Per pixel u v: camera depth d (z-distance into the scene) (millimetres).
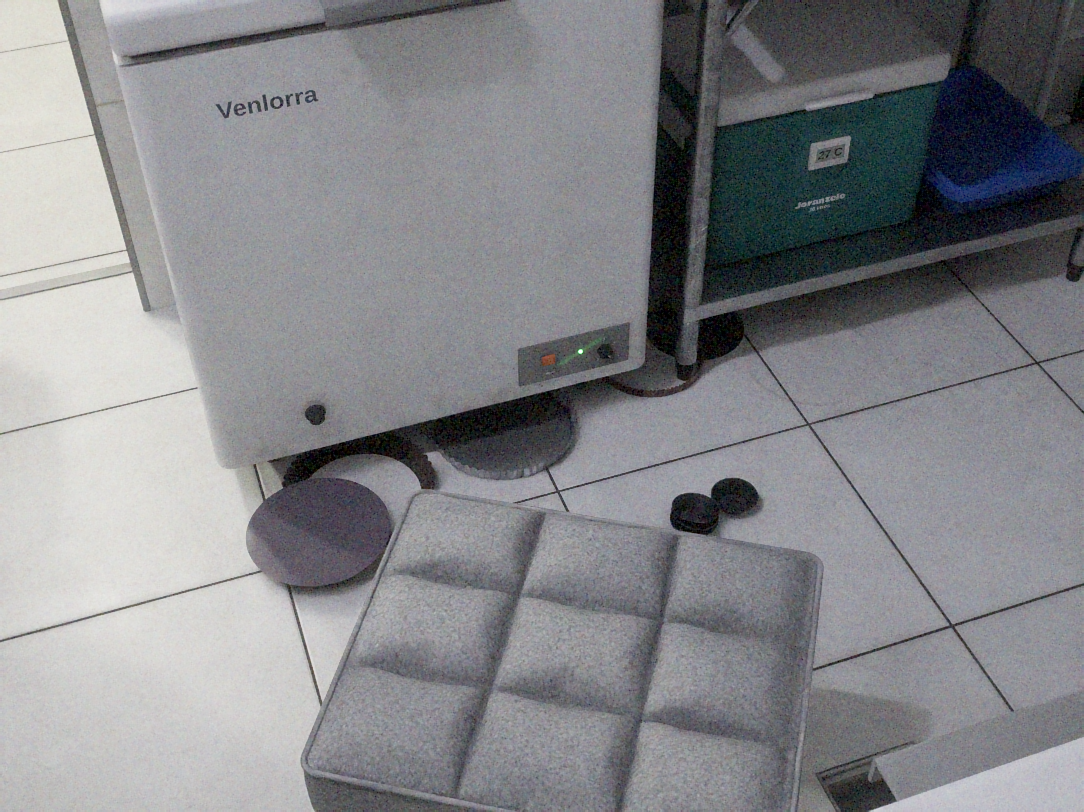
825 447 2261
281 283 1912
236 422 2052
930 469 2222
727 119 2135
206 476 2232
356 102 1764
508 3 1744
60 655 1976
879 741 1854
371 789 1372
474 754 1383
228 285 1884
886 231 2408
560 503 2178
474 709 1416
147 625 2013
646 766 1358
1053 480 2201
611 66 1859
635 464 2239
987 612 2010
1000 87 2611
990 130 2630
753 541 2115
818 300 2539
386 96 1773
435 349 2090
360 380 2080
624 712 1419
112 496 2202
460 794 1355
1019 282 2570
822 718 1882
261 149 1762
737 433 2288
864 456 2245
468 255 1991
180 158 1731
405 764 1367
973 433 2281
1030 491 2184
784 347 2445
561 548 1554
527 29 1778
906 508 2161
